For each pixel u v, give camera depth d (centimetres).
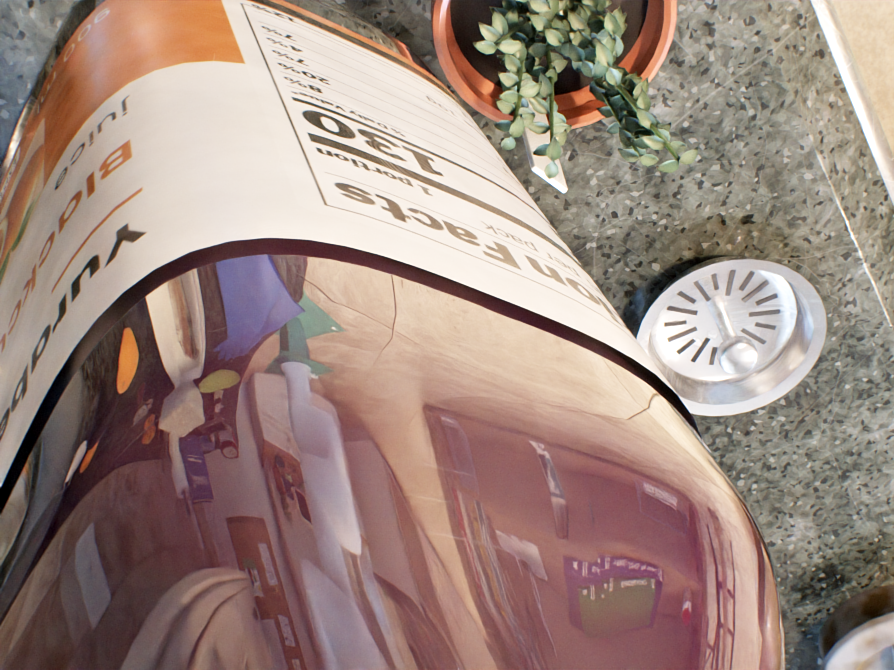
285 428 11.8
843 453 71.5
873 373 68.8
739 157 61.6
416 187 17.3
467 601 11.2
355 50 22.7
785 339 66.6
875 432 70.9
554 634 11.4
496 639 11.1
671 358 66.9
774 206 63.1
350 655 10.7
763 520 73.6
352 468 11.6
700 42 58.4
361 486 11.5
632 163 61.3
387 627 10.8
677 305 65.4
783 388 66.4
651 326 63.9
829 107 61.4
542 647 11.2
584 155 60.9
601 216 62.7
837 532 74.6
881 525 74.5
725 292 65.2
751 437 70.4
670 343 66.5
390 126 19.4
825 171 62.3
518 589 11.5
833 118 61.7
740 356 63.2
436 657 10.8
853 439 71.1
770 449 71.0
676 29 58.0
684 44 58.4
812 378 68.7
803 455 71.4
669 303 65.3
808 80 60.3
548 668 11.1
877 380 69.1
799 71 59.9
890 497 73.5
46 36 56.0
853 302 66.4
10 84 57.0
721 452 70.8
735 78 59.5
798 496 72.9
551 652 11.3
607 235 63.2
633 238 63.4
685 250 64.0
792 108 60.5
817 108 61.1
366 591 11.0
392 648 10.8
